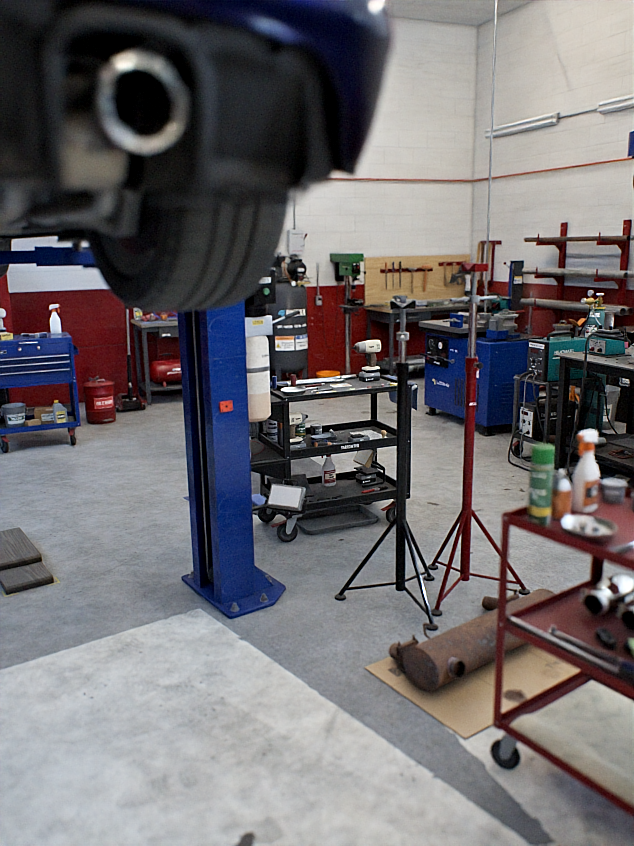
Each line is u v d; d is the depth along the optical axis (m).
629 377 4.772
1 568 3.934
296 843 2.161
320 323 9.206
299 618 3.453
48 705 2.835
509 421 6.603
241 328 3.339
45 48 0.839
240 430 3.435
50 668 3.084
